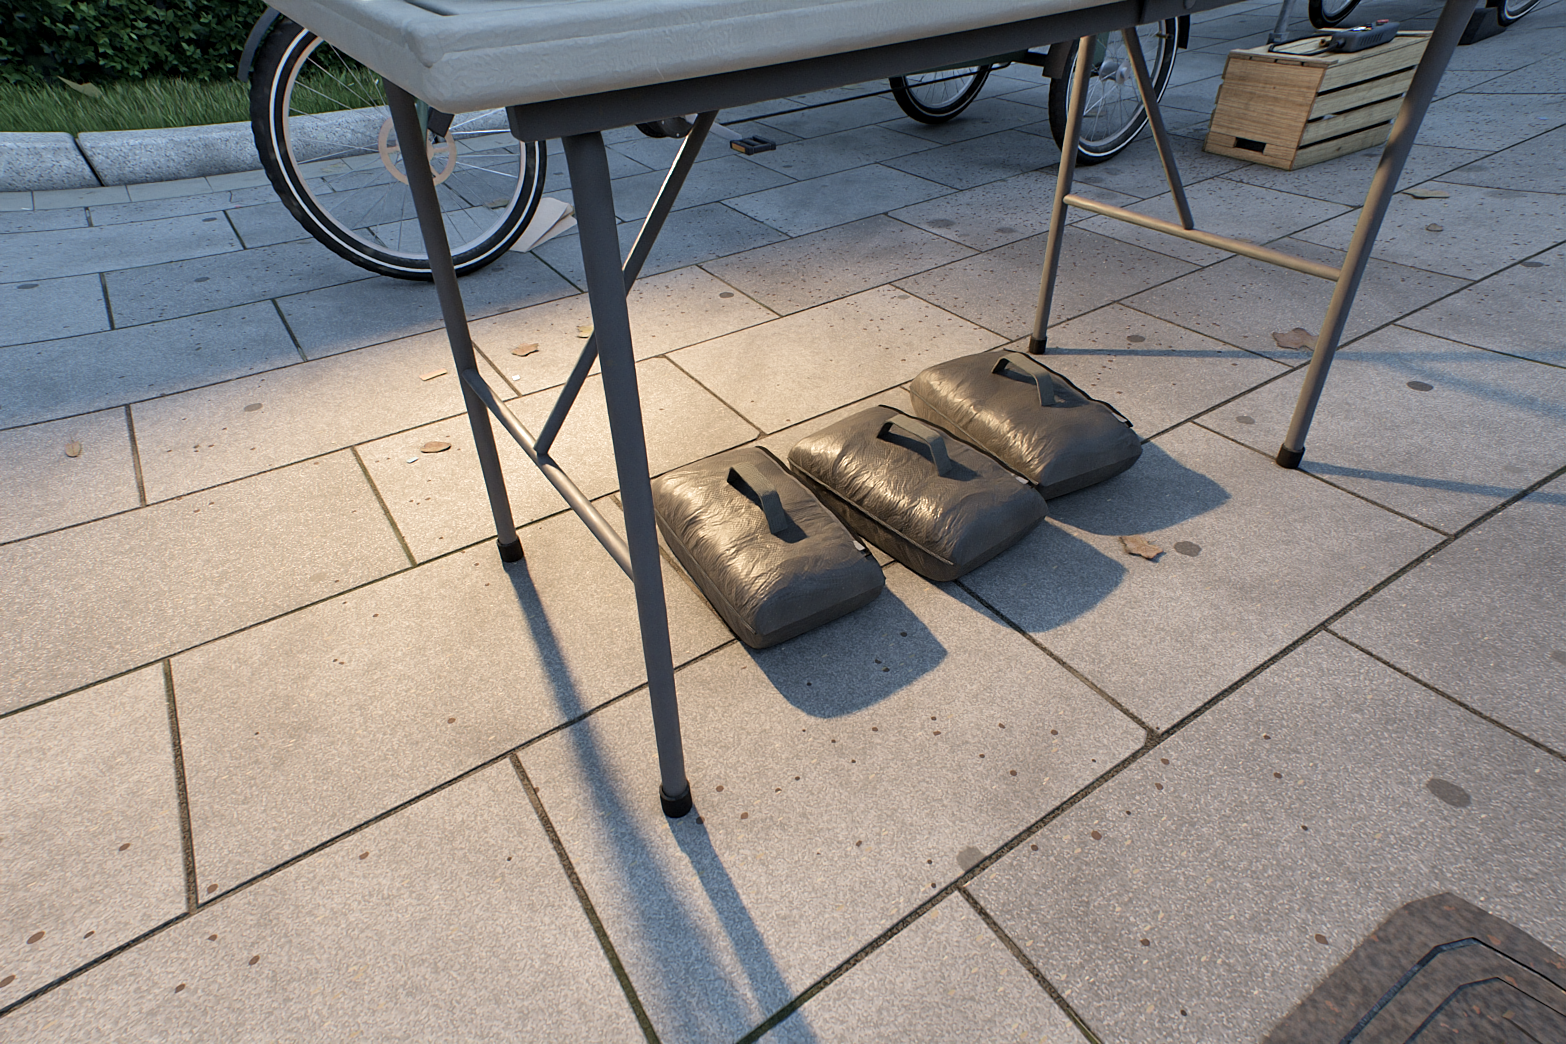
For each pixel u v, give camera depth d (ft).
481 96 1.410
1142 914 2.622
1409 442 4.589
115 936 2.717
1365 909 2.630
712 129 7.268
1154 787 2.967
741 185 8.767
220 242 7.744
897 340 5.825
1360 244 3.763
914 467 3.945
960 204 8.024
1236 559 3.896
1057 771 3.028
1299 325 5.729
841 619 3.664
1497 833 2.828
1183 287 6.299
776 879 2.740
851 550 3.533
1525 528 4.004
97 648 3.705
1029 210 7.799
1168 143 3.962
